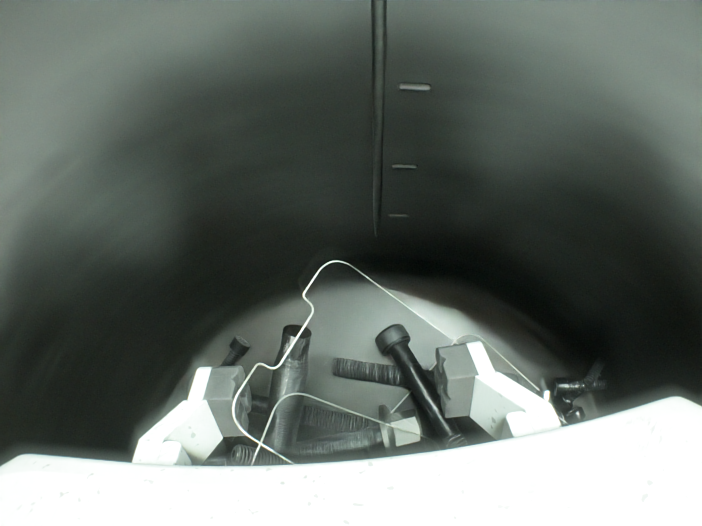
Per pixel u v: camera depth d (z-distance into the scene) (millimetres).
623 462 78
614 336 144
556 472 80
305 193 116
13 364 93
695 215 78
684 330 108
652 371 133
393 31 63
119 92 62
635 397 149
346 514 78
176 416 114
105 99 61
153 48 57
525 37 60
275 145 92
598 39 55
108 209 87
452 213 129
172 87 66
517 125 83
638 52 54
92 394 132
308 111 83
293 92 76
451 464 86
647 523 65
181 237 114
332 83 75
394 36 64
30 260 80
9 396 95
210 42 60
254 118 81
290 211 124
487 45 64
